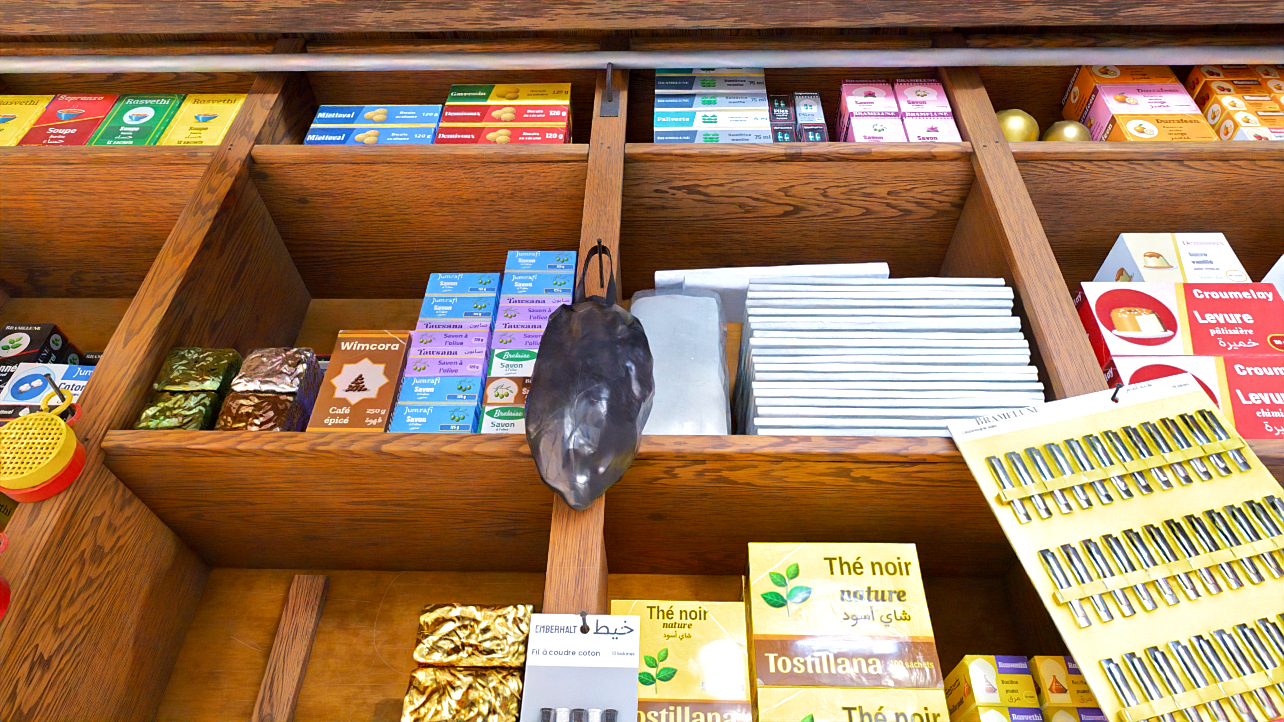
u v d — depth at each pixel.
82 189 1.218
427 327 0.957
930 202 1.198
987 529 0.950
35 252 1.325
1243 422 0.848
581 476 0.745
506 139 1.179
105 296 1.405
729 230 1.251
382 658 1.012
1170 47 1.172
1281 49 1.164
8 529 0.792
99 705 0.879
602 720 0.662
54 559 0.813
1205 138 1.143
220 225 1.086
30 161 1.179
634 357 0.800
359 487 0.908
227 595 1.068
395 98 1.406
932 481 0.867
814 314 0.971
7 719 0.756
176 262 1.020
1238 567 0.728
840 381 0.912
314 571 1.086
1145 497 0.772
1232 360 0.899
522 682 0.708
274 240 1.265
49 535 0.788
